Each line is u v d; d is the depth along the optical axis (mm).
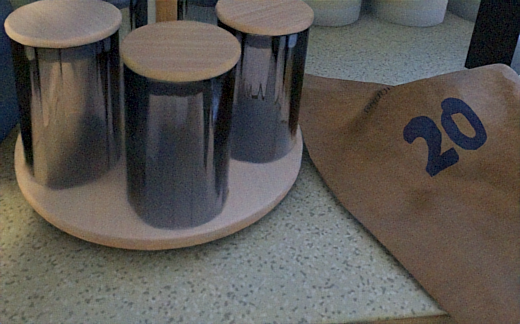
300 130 455
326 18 733
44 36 326
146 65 298
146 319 300
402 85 471
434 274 338
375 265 347
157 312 305
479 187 418
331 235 370
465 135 430
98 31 338
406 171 429
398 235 366
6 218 365
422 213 388
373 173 430
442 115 441
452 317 313
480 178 420
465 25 779
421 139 435
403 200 407
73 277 324
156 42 328
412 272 340
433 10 754
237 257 346
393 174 429
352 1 735
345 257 352
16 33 328
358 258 352
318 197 406
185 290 320
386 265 348
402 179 427
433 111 443
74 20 353
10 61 510
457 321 311
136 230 336
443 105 446
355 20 761
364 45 686
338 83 577
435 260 347
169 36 338
